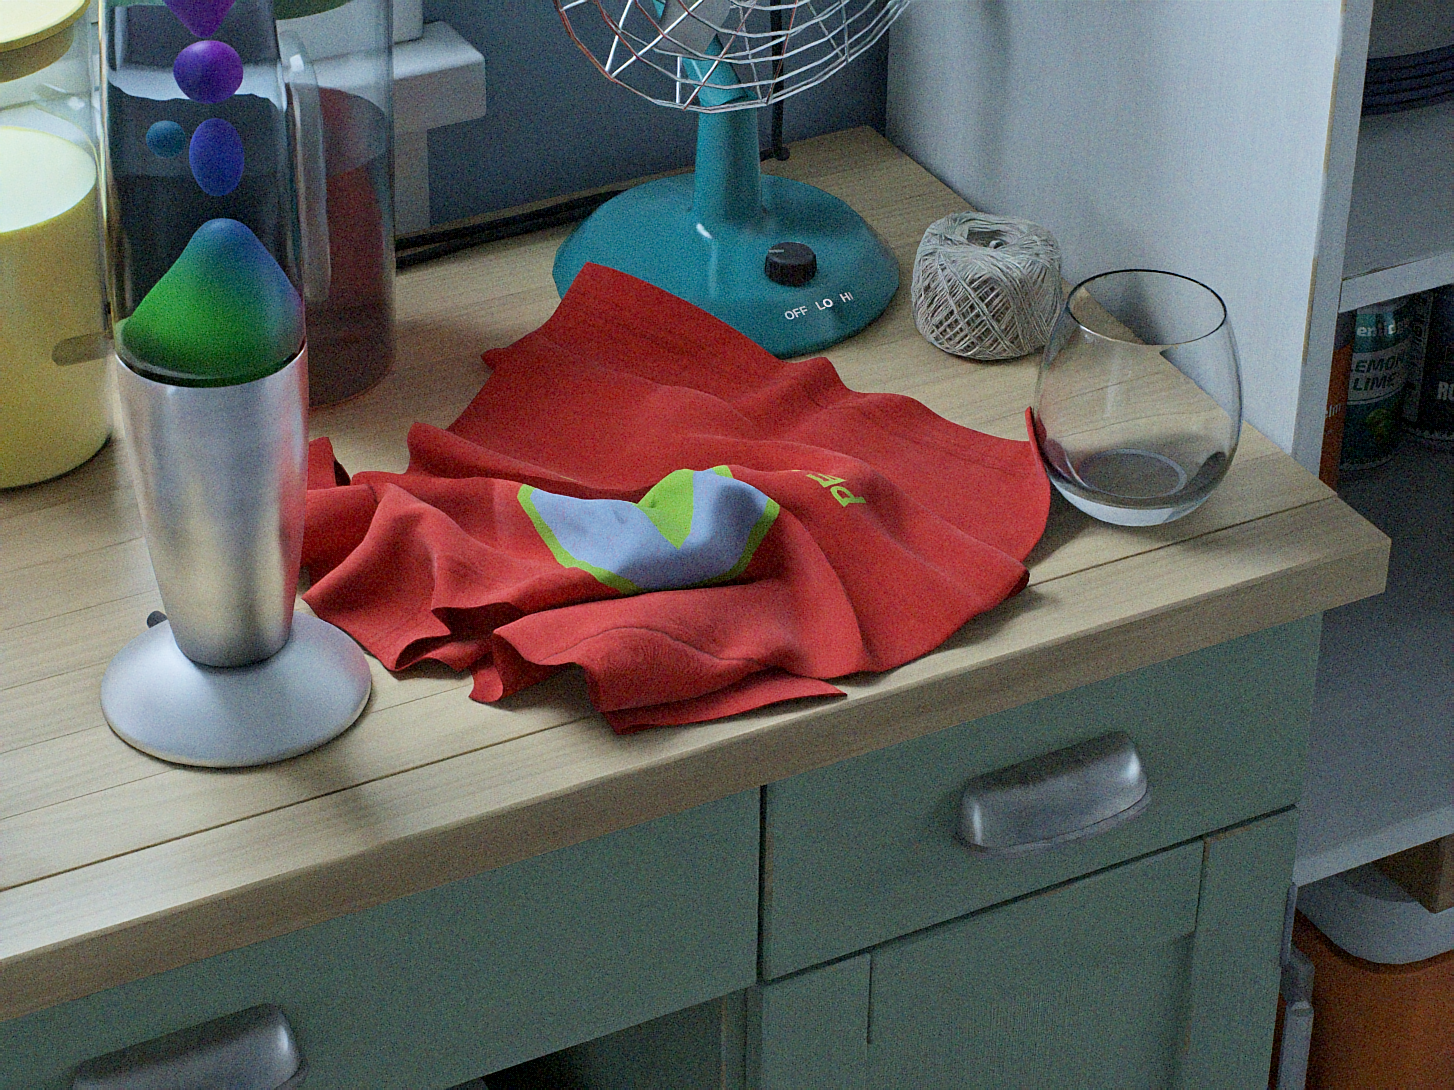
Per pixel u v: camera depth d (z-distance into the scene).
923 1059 1.705
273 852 1.440
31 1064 1.439
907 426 1.716
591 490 1.634
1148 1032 1.776
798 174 1.940
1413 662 2.024
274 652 1.504
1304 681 1.694
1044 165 1.857
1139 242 1.794
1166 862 1.710
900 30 1.955
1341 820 1.901
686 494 1.582
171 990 1.455
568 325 1.789
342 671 1.521
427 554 1.569
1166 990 1.767
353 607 1.575
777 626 1.560
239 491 1.440
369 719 1.517
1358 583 1.648
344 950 1.489
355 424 1.717
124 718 1.500
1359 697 1.995
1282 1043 2.095
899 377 1.761
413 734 1.508
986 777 1.619
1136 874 1.704
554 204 1.908
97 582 1.601
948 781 1.612
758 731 1.515
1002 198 1.903
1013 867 1.660
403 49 1.818
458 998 1.533
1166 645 1.607
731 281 1.780
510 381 1.732
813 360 1.743
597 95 1.919
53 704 1.523
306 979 1.487
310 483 1.642
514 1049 1.563
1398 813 1.907
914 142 1.972
